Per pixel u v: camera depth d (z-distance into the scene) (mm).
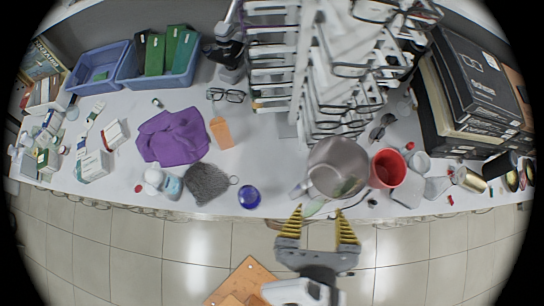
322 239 1414
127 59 729
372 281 1313
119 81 681
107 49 799
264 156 695
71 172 685
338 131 695
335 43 387
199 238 1422
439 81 580
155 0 608
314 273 315
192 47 734
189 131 711
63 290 1223
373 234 1412
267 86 540
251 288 1313
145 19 684
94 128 740
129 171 685
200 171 670
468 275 1247
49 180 670
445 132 542
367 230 1422
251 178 676
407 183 626
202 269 1360
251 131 720
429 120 652
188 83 747
